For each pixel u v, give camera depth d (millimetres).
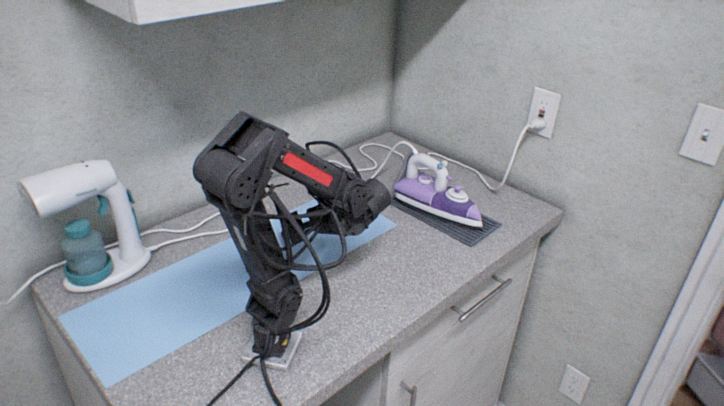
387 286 1113
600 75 1206
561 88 1283
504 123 1433
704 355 1932
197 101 1226
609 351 1450
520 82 1356
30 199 919
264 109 1368
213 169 707
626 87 1175
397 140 1681
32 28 941
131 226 1097
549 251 1475
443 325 1244
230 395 879
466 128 1530
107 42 1038
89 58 1027
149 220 1266
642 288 1316
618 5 1128
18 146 1003
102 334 978
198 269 1137
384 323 1025
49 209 935
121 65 1074
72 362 1036
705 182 1128
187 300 1058
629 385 1442
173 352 950
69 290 1063
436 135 1621
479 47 1406
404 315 1045
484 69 1418
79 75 1027
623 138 1219
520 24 1301
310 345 974
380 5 1502
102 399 913
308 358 949
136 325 999
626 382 1446
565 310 1507
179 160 1256
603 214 1321
